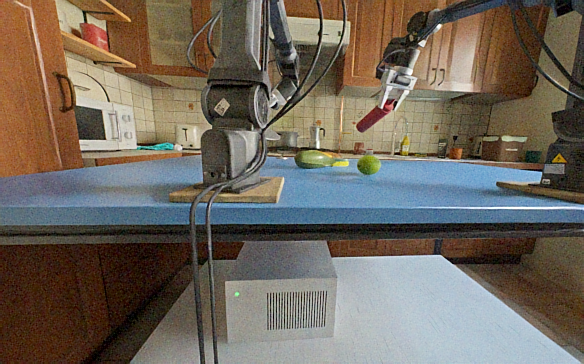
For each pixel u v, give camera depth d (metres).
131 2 1.257
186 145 1.379
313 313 0.672
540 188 0.355
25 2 0.523
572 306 1.154
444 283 1.000
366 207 0.245
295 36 1.231
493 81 1.485
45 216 0.211
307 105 1.739
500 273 1.440
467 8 0.454
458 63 1.443
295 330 0.677
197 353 0.630
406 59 0.577
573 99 0.327
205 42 1.322
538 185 0.370
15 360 0.523
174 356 0.618
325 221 0.243
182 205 0.225
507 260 1.554
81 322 0.685
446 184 0.422
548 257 1.398
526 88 1.505
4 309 0.501
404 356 0.643
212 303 0.208
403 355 0.646
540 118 1.467
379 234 0.264
